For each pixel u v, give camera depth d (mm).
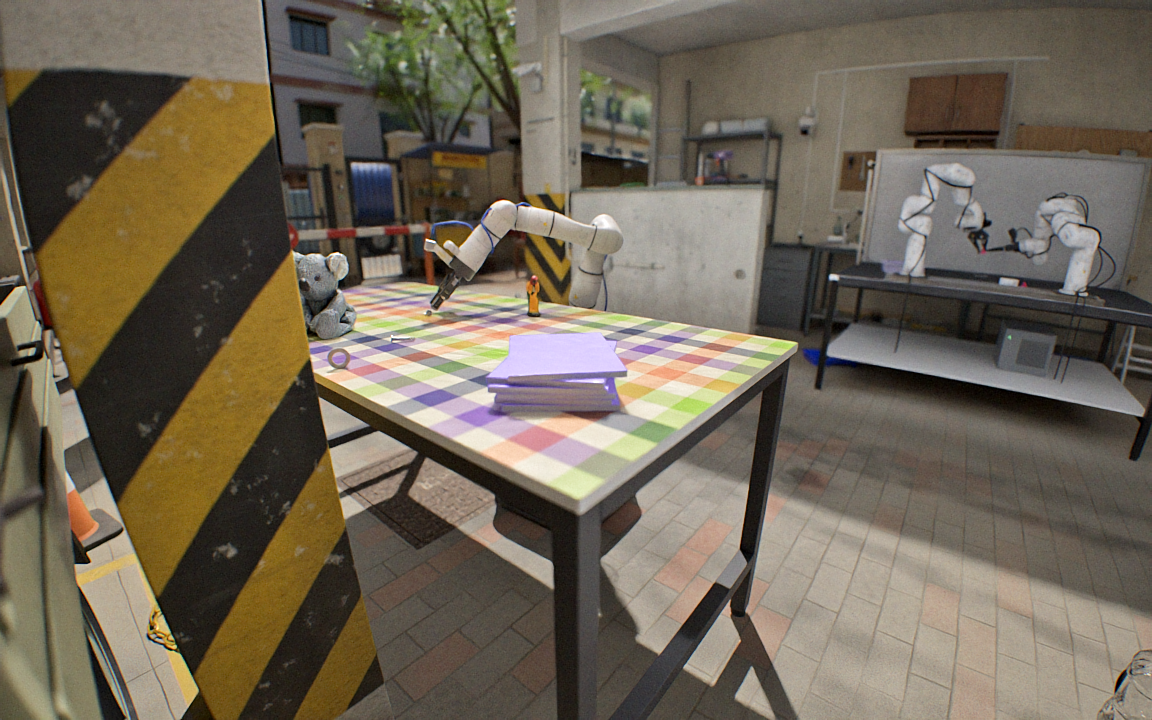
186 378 563
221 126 532
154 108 475
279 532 696
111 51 429
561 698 614
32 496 277
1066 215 1974
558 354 746
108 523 1561
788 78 4236
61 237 437
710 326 3536
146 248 502
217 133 530
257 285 606
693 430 684
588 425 629
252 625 686
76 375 472
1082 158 2538
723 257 3330
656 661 894
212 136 527
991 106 3156
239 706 688
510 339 836
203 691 640
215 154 534
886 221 3391
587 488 485
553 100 3730
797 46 4105
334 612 796
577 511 474
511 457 547
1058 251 2759
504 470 537
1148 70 2571
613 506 546
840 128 4072
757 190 3055
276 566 701
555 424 632
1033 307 2089
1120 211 2476
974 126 3265
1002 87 3074
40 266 428
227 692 669
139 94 460
